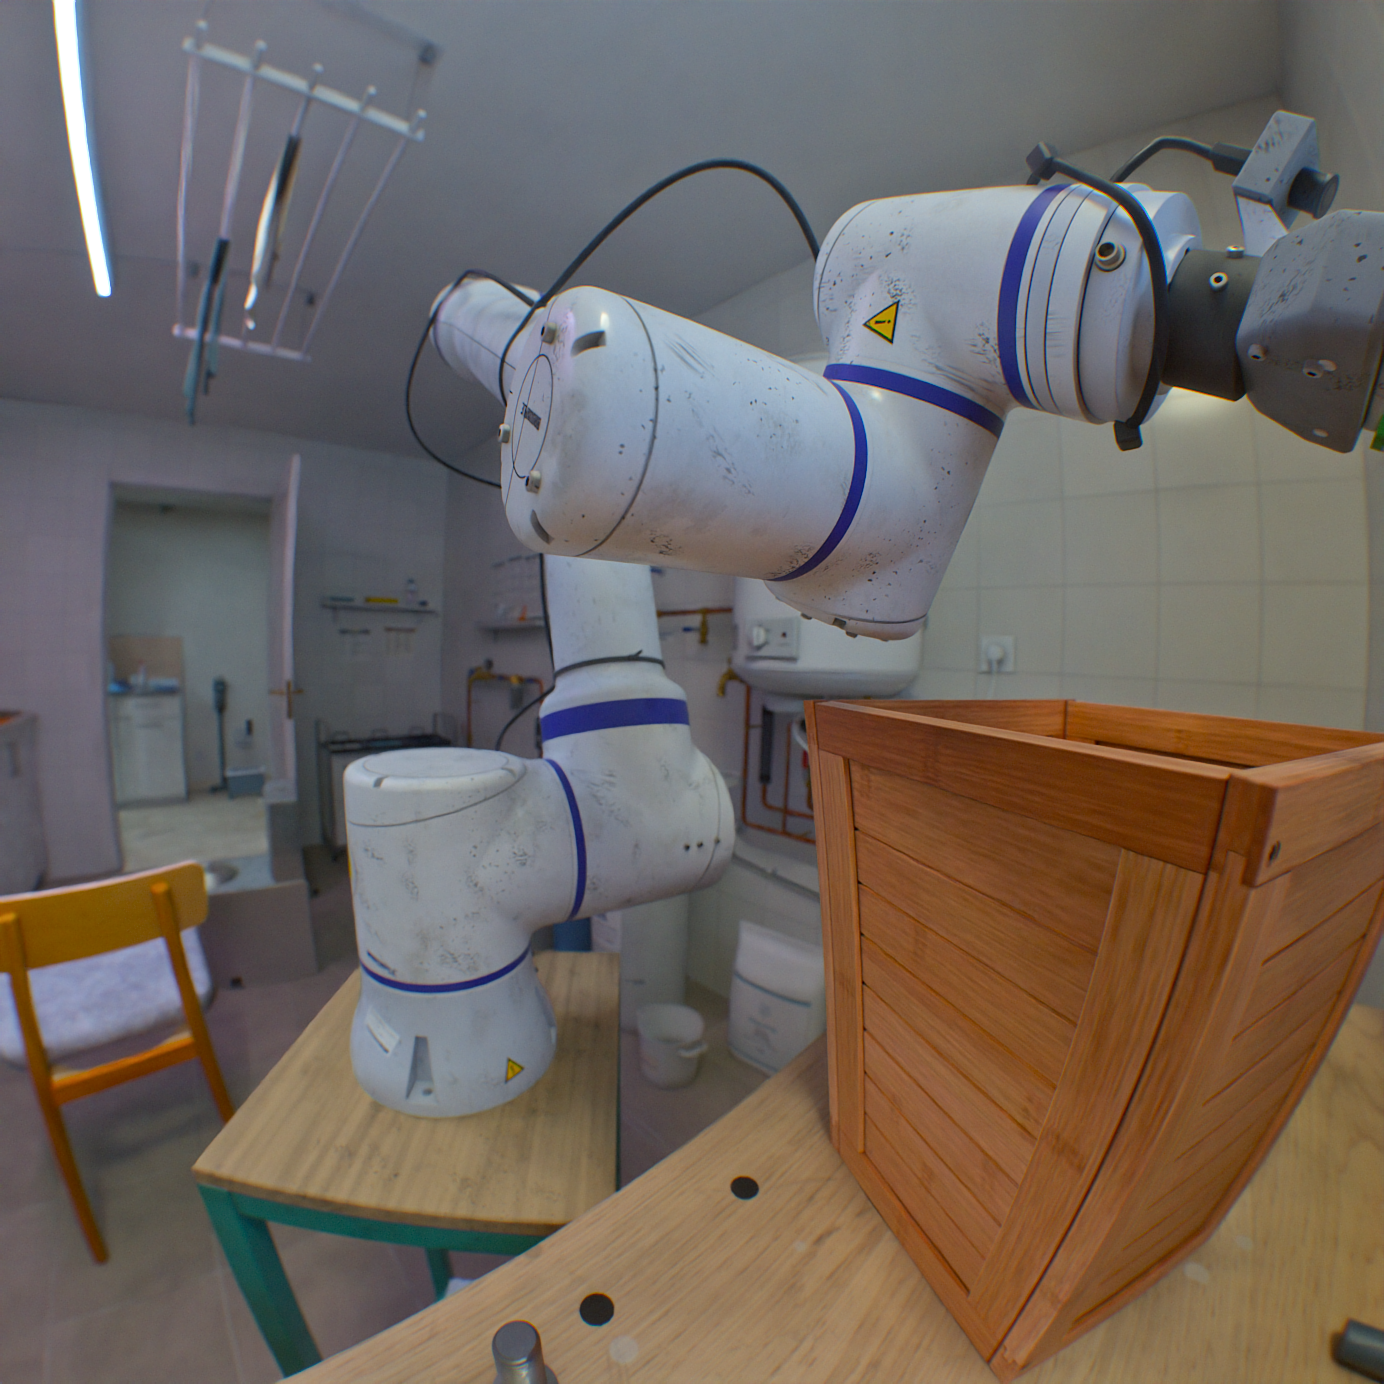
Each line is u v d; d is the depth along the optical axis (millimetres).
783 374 195
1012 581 1185
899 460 228
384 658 3397
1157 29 583
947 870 223
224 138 912
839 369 250
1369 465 628
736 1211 276
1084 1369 151
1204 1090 120
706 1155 322
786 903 1680
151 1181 840
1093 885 152
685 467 177
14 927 625
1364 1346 97
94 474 2185
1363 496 657
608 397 155
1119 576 1012
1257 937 107
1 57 507
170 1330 555
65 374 1772
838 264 242
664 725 530
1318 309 91
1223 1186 180
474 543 3262
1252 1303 151
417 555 3498
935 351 217
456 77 878
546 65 870
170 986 909
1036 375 192
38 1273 547
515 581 2877
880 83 873
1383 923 162
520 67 870
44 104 651
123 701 3313
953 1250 206
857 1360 180
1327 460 697
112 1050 1194
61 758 2169
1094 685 1060
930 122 953
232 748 4299
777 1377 176
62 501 2093
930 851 234
